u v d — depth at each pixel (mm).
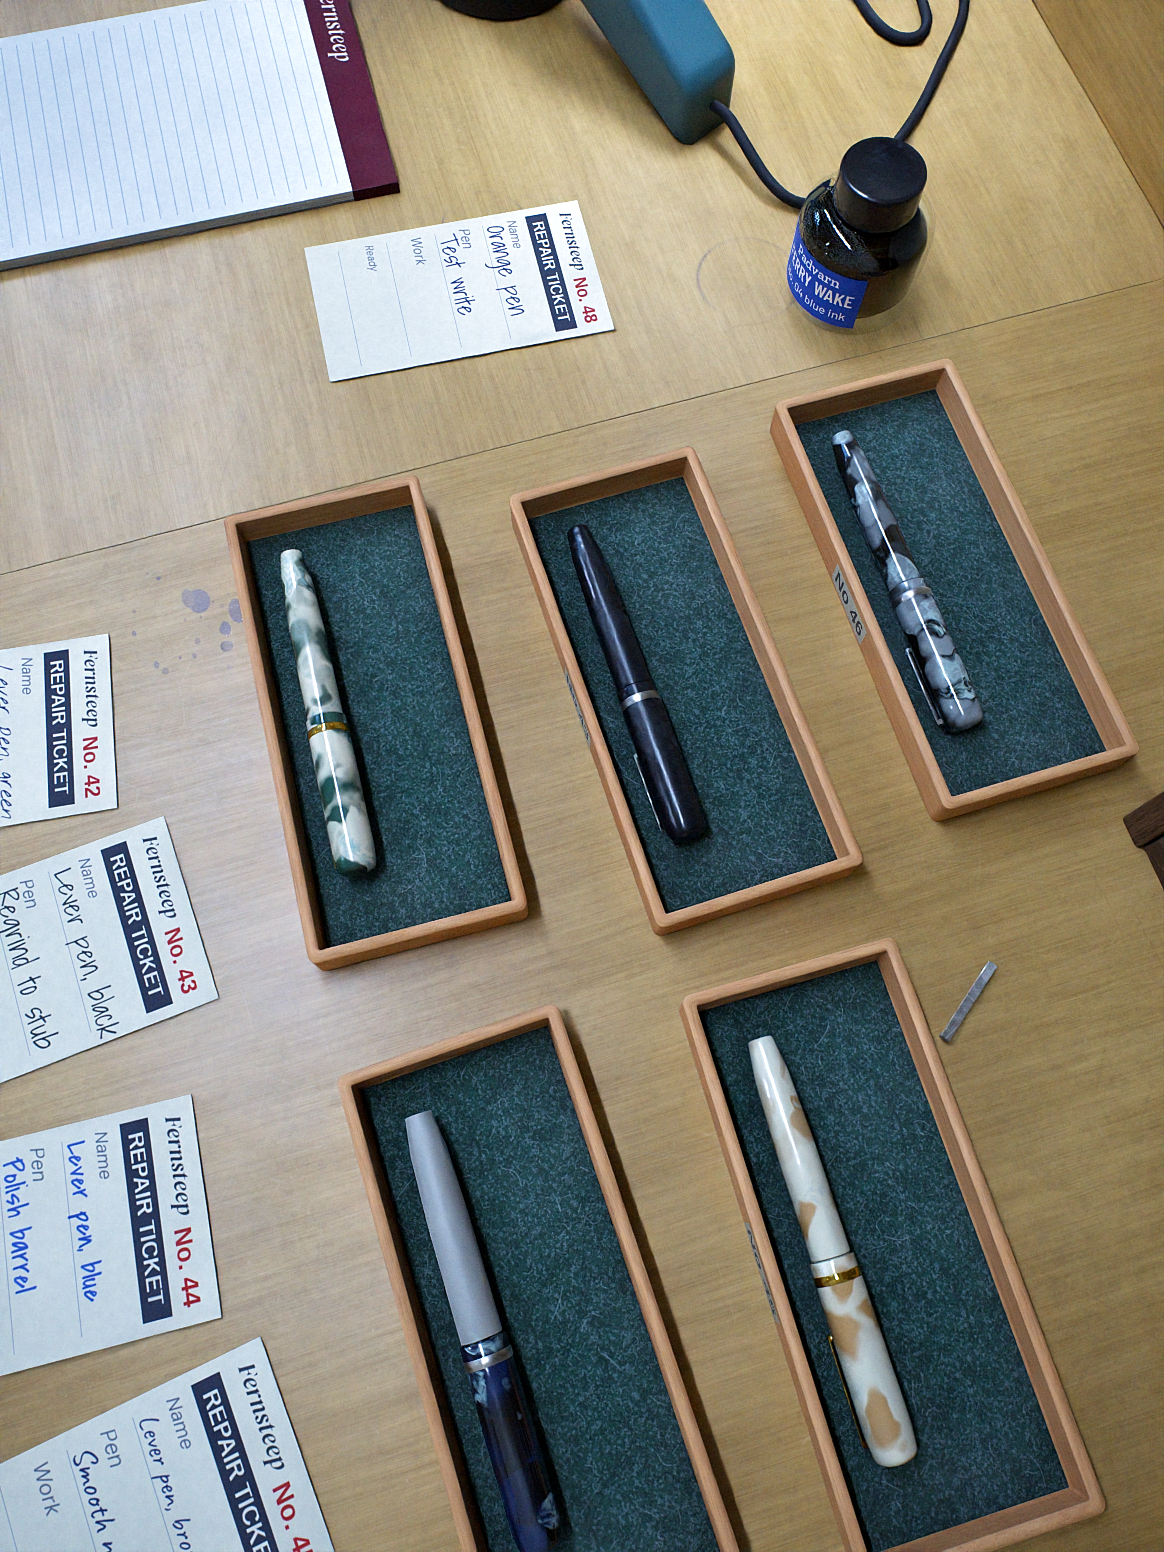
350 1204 381
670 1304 372
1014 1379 361
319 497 444
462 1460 353
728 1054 392
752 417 478
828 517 443
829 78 536
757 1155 382
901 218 445
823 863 413
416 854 413
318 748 410
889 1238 374
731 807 419
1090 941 410
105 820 421
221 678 439
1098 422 478
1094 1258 377
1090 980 406
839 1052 392
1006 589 448
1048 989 405
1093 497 467
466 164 519
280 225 507
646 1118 390
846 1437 356
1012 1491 351
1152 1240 379
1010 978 406
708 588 447
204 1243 376
